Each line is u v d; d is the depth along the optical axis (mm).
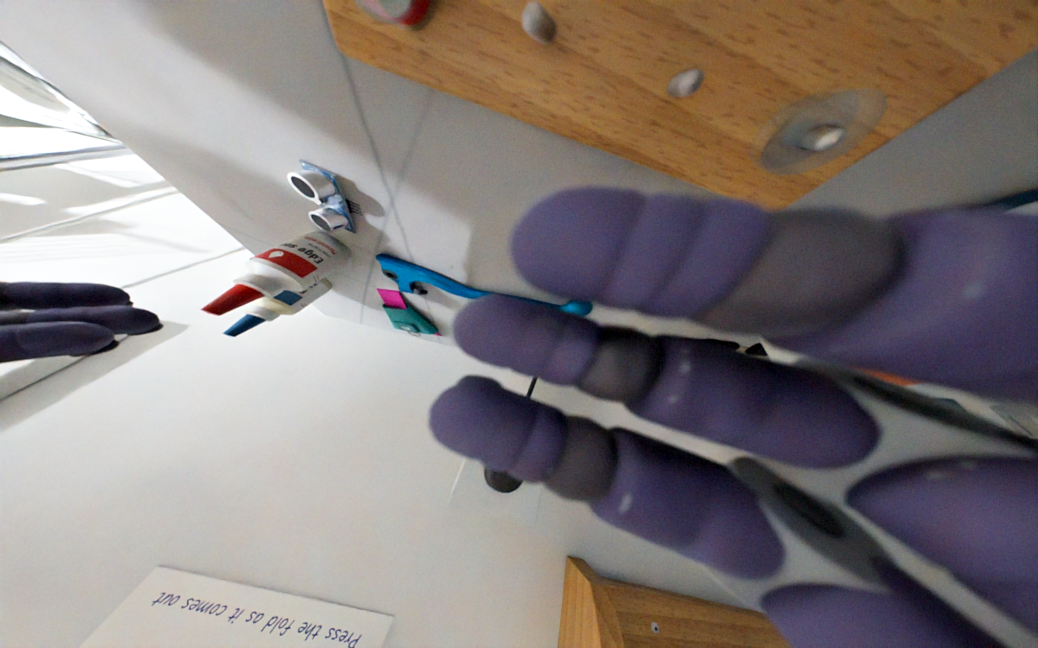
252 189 145
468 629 181
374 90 87
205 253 378
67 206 389
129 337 274
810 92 59
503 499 208
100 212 309
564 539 227
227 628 161
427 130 95
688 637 191
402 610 181
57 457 200
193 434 227
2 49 352
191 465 212
